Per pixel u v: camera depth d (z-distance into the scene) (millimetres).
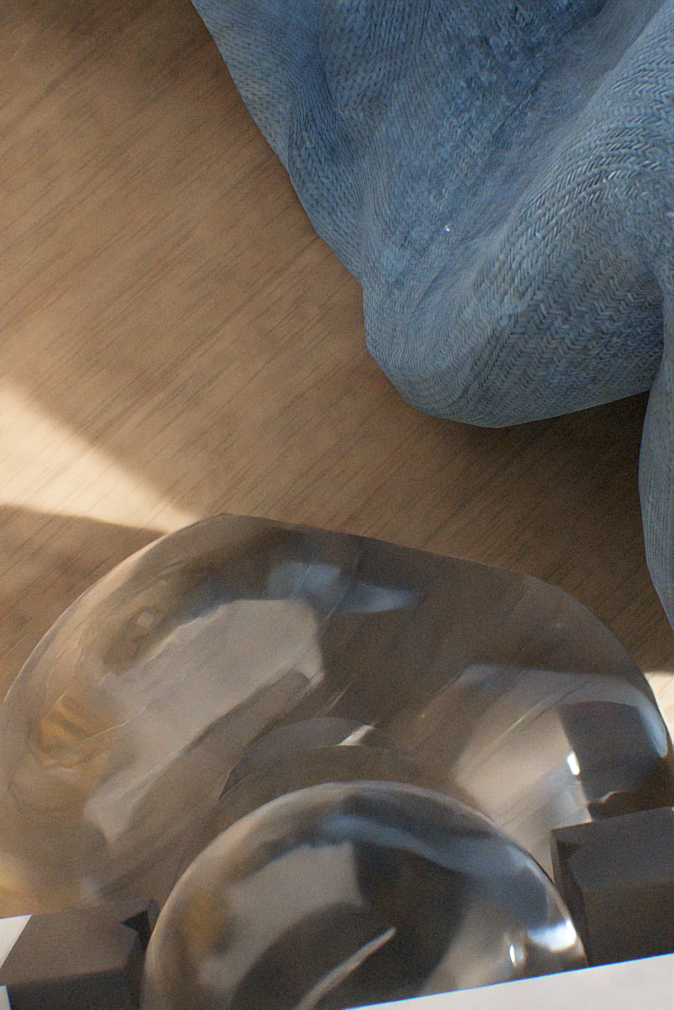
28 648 194
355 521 197
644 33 127
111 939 100
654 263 129
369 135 192
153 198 199
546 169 139
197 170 200
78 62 200
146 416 197
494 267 151
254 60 187
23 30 200
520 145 175
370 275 187
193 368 198
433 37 185
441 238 179
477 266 159
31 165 199
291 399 198
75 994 94
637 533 199
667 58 120
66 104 200
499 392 166
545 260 140
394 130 188
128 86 200
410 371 179
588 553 198
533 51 180
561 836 105
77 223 198
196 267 199
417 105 186
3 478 195
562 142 137
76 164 199
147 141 200
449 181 181
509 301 150
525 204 143
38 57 200
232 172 200
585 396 165
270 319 199
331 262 200
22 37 200
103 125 200
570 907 105
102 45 201
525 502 199
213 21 182
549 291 143
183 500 196
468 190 179
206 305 198
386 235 185
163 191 199
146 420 197
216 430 197
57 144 199
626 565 199
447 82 184
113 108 200
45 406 196
